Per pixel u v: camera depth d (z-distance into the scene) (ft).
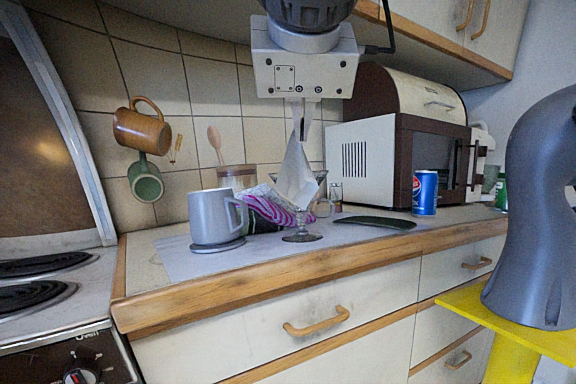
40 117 1.764
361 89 2.700
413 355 2.621
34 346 0.872
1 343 0.848
